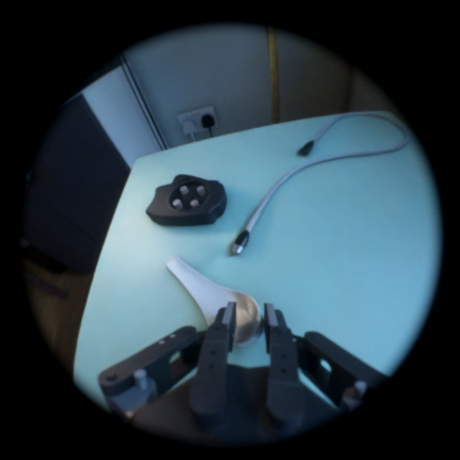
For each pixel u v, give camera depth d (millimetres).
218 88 621
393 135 283
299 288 179
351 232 200
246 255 211
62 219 573
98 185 484
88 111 332
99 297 217
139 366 79
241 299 173
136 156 507
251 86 622
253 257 208
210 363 77
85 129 359
